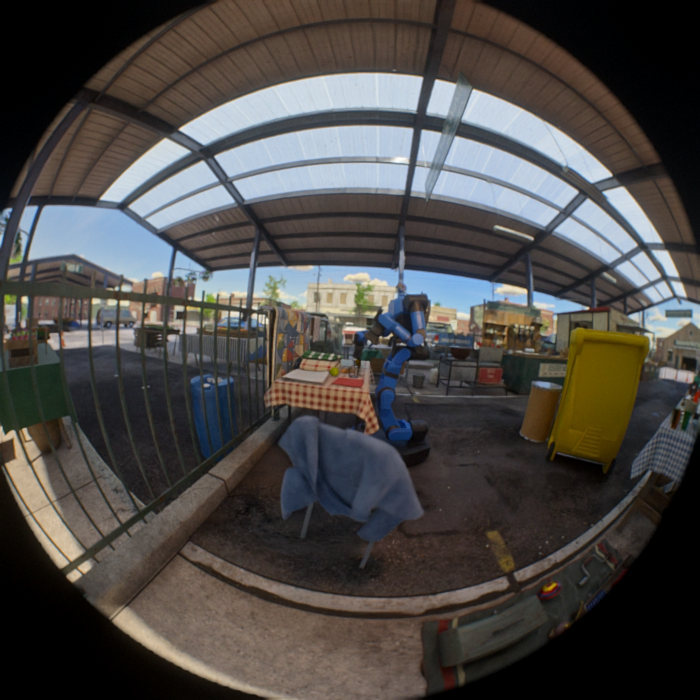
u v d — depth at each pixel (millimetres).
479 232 5532
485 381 3377
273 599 357
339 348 6307
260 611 275
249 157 3691
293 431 700
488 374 3363
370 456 529
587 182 913
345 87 1812
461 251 7162
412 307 1320
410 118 2512
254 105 2035
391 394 1515
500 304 5074
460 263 8093
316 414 2525
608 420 673
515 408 2624
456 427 2196
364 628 243
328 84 1726
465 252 7157
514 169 2831
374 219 6282
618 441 510
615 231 2109
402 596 402
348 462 588
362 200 5435
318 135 3214
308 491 664
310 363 1697
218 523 721
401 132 2933
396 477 502
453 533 745
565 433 1035
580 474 751
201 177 4029
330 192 5006
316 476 598
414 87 1605
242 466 1194
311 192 5072
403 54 870
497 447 1617
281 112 2423
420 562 590
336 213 6091
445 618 222
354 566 601
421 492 1164
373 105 2289
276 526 819
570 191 2344
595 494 446
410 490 510
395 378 1558
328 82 1673
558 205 3054
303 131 3081
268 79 1413
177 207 5039
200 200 4999
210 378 1441
